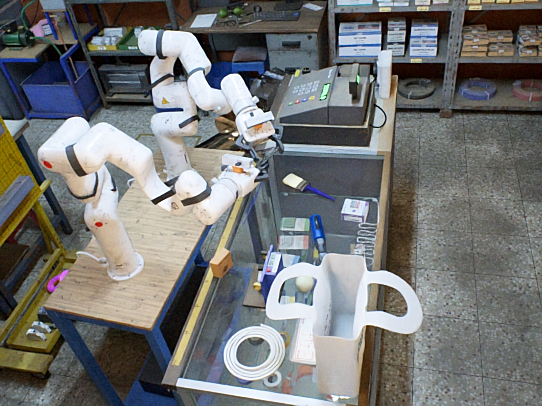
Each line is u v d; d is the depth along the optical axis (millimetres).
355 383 1339
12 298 2881
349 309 1574
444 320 2588
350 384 1343
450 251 2909
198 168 2207
